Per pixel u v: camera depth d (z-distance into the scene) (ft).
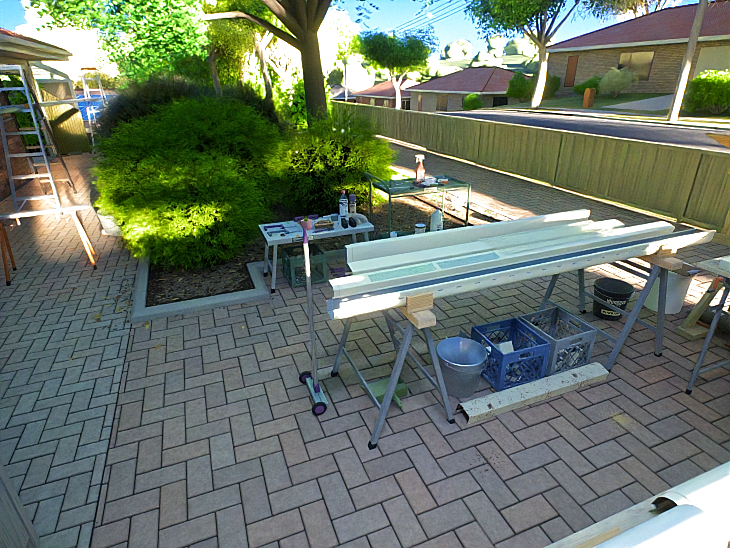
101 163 14.897
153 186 12.499
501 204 20.670
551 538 5.773
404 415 7.901
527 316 9.352
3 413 8.100
